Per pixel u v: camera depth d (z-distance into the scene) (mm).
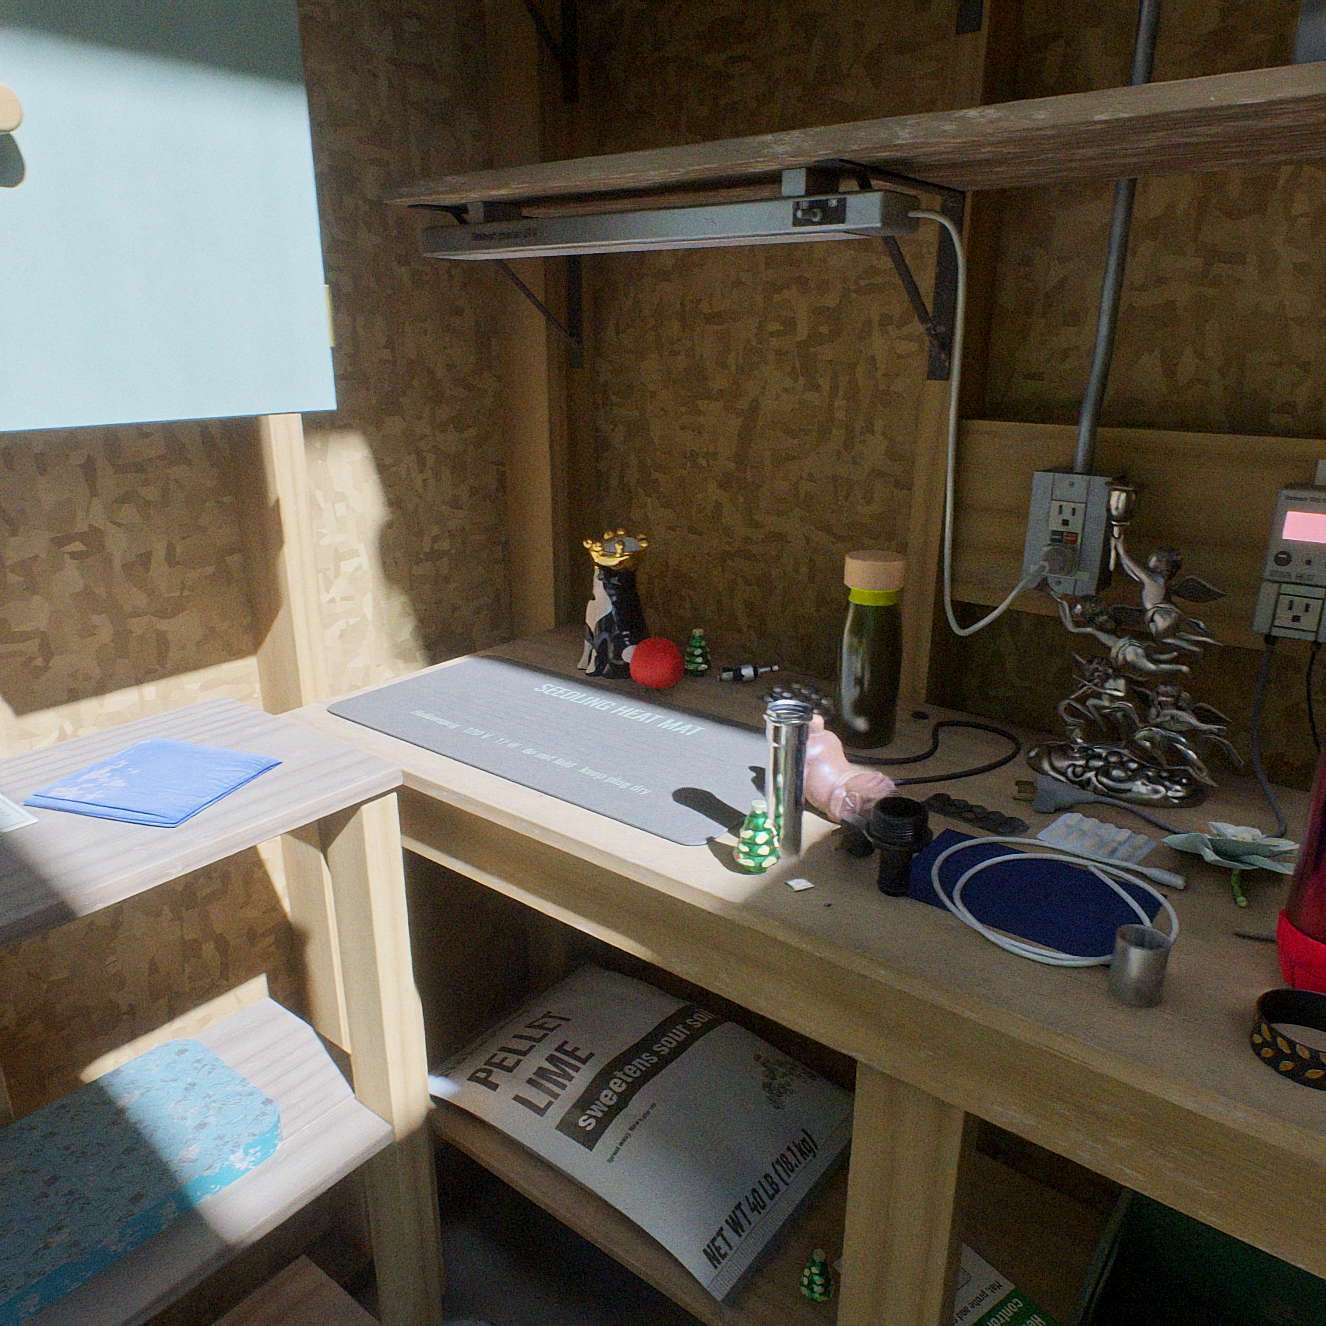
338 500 1243
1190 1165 614
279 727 988
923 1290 822
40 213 679
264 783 867
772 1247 1139
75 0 670
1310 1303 1005
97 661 1053
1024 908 756
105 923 1117
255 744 948
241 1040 1123
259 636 1179
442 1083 1353
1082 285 1042
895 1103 792
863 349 1206
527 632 1508
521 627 1513
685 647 1493
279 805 827
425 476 1341
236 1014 1165
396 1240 1066
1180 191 969
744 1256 1121
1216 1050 608
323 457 1215
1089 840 844
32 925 676
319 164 1136
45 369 700
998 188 981
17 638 988
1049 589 966
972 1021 684
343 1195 1423
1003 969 684
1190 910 754
